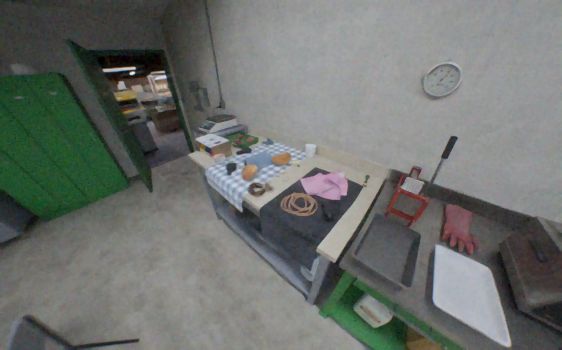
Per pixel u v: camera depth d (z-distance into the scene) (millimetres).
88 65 1513
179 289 1255
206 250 1588
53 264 1368
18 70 1341
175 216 1985
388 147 949
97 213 2015
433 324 403
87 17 1694
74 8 1581
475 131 630
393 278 517
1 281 1196
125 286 1245
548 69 424
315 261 1100
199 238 1711
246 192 956
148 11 1964
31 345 474
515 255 466
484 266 490
